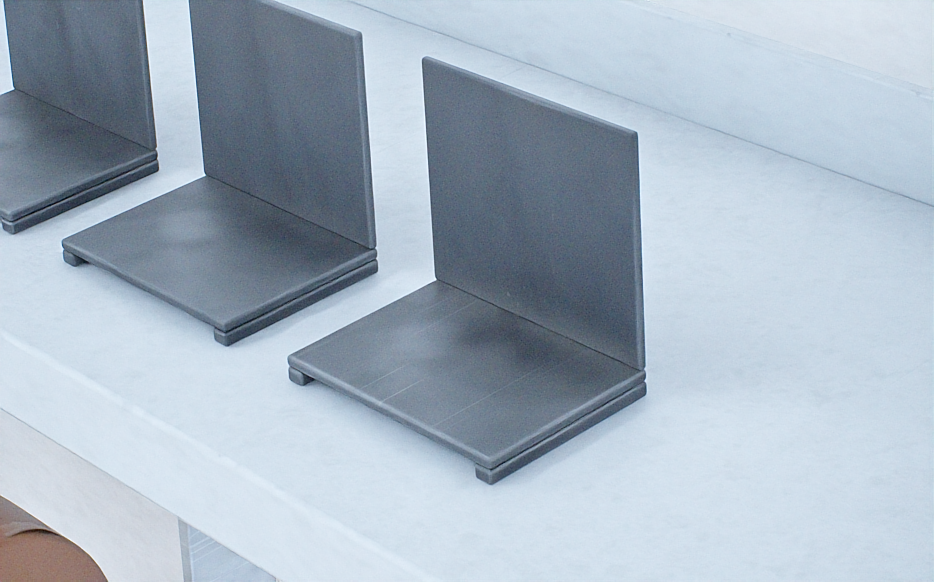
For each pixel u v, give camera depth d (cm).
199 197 87.6
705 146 90.0
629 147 72.4
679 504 69.7
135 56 90.5
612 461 71.9
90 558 95.8
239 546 74.2
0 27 105.8
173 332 80.9
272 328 80.6
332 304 81.7
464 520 69.9
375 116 94.6
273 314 80.6
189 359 79.2
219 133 87.8
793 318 78.4
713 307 79.5
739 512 69.1
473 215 78.5
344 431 74.6
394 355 76.7
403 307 79.3
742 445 72.1
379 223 86.6
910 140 84.6
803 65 87.4
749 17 99.7
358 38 80.7
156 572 145.4
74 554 95.2
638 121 92.3
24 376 81.4
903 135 84.8
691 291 80.5
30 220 88.4
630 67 93.8
